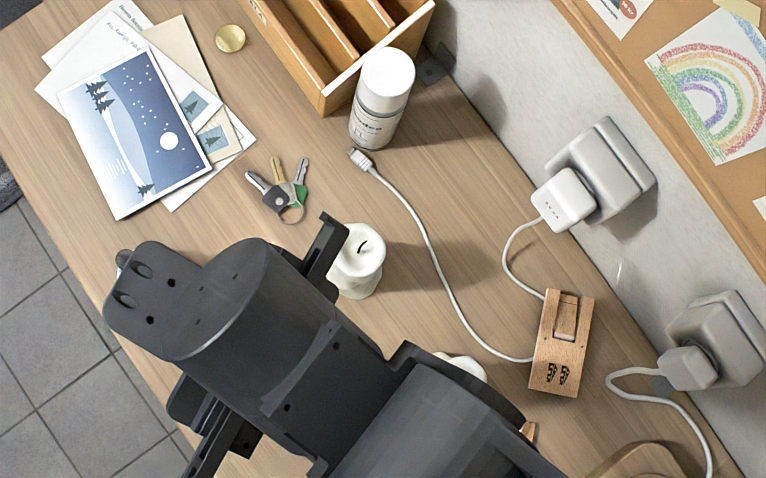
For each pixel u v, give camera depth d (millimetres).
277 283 301
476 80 769
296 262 439
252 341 292
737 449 754
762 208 484
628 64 520
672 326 628
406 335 753
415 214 773
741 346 580
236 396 305
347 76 716
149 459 1503
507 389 755
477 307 767
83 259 726
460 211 783
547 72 644
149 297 359
